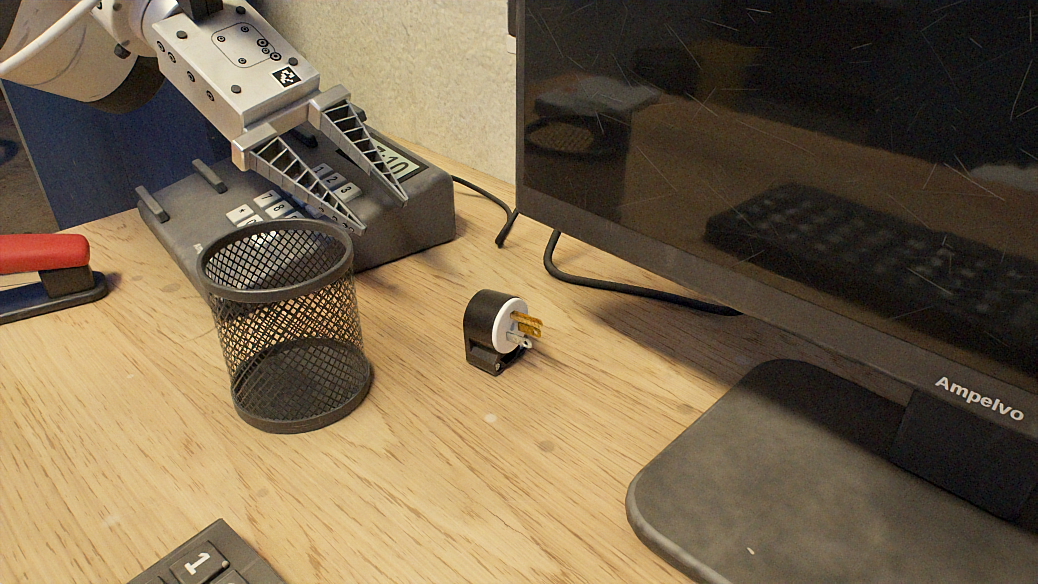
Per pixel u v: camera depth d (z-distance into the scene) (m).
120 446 0.410
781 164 0.309
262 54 0.484
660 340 0.497
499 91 0.674
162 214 0.586
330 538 0.359
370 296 0.540
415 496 0.381
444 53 0.707
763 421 0.412
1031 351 0.270
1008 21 0.236
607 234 0.397
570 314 0.522
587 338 0.498
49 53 0.523
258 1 0.912
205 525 0.365
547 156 0.405
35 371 0.465
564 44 0.365
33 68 0.526
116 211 1.204
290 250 0.444
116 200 1.178
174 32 0.471
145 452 0.407
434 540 0.358
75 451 0.407
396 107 0.797
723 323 0.514
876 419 0.414
